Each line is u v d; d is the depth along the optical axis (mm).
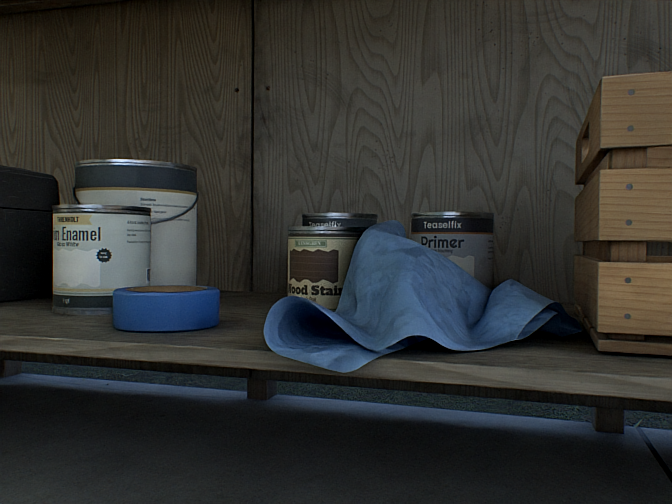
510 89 927
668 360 438
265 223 1046
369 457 786
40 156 1180
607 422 903
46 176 862
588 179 696
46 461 767
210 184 1075
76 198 822
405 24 972
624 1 881
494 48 933
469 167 945
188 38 1085
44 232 855
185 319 546
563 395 909
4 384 1170
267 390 1062
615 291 444
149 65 1108
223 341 499
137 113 1117
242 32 1054
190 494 669
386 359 431
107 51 1134
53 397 1075
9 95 1199
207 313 565
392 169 981
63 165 1165
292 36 1028
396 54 977
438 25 957
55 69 1167
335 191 1009
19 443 835
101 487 688
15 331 546
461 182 949
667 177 433
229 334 536
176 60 1092
